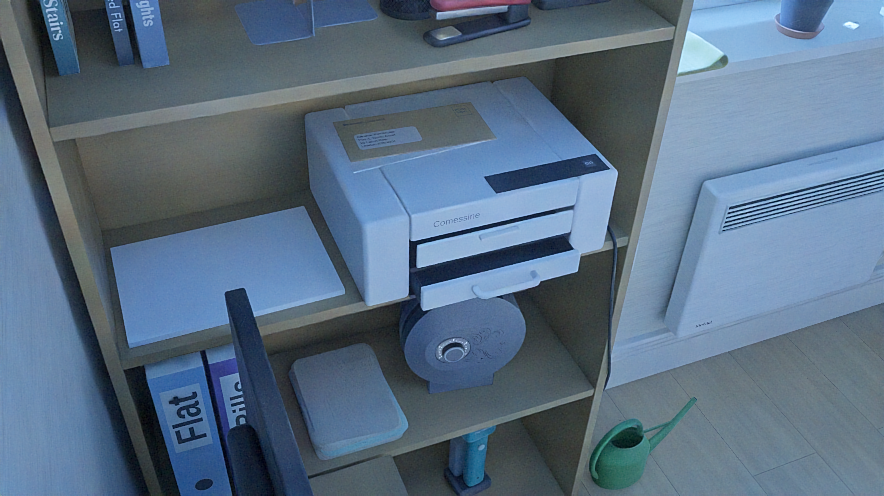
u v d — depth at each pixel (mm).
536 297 1700
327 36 1034
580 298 1516
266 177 1337
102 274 1116
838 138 1882
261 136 1288
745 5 1767
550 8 1110
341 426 1417
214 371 1151
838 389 2142
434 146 1210
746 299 1988
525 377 1560
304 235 1276
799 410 2086
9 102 896
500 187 1143
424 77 991
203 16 1069
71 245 947
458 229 1135
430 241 1193
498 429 1915
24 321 695
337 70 968
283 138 1305
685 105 1635
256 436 999
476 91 1345
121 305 1147
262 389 891
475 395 1523
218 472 1285
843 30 1689
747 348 2246
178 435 1202
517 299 1722
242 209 1336
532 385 1545
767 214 1803
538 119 1284
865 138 1920
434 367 1443
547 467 1839
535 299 1707
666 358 2141
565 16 1100
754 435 2022
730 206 1737
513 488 1795
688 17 1081
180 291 1172
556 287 1601
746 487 1907
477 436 1637
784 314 2230
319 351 1595
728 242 1821
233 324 968
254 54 992
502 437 1898
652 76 1160
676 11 1078
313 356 1538
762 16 1727
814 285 2067
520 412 1500
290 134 1305
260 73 957
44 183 1041
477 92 1343
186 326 1121
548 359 1596
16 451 556
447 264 1222
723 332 2169
